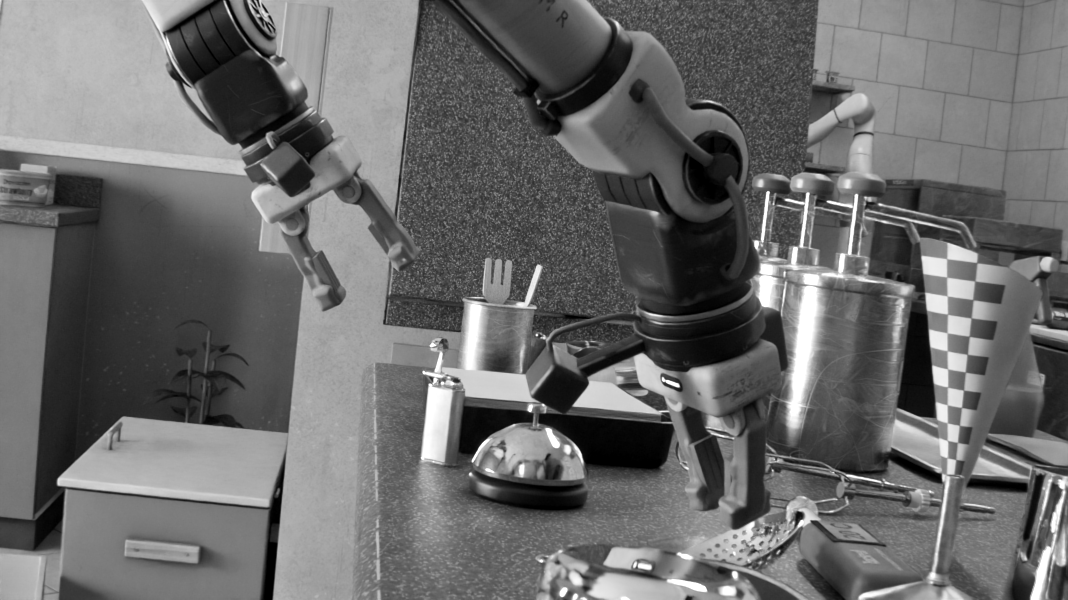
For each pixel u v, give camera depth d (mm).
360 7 2461
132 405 4113
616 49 651
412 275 2472
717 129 683
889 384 1226
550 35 635
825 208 1398
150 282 4084
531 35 634
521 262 2496
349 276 2506
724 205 696
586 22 643
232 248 4100
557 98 658
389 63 2476
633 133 661
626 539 878
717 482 783
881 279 1231
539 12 629
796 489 1114
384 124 2486
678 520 950
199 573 2739
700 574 458
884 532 984
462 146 2488
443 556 785
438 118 2484
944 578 656
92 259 4058
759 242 1534
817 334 1219
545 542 846
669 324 715
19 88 3987
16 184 3601
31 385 3557
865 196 1251
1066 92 5199
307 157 971
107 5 3992
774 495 1078
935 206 5129
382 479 973
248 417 4154
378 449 1083
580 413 1123
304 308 2502
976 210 5148
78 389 4047
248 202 4092
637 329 738
